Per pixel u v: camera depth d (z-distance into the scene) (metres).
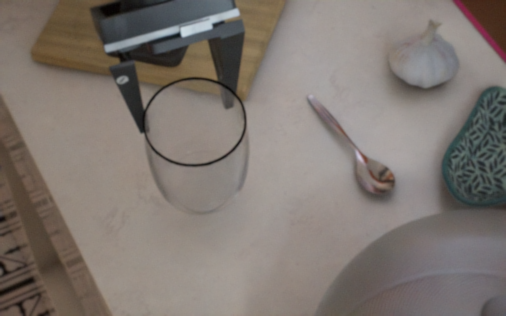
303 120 1.046
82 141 1.042
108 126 1.052
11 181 1.581
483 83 1.065
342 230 0.967
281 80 1.079
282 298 0.927
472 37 1.103
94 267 0.954
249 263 0.950
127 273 0.949
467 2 1.131
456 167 0.990
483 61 1.083
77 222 0.984
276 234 0.967
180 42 0.836
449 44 1.049
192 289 0.936
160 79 1.073
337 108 1.054
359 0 1.143
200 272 0.947
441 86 1.065
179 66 1.077
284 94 1.067
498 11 1.121
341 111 1.051
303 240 0.962
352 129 1.037
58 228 1.078
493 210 0.845
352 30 1.116
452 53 1.043
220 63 0.887
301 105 1.058
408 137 1.028
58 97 1.078
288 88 1.072
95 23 0.861
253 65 1.073
